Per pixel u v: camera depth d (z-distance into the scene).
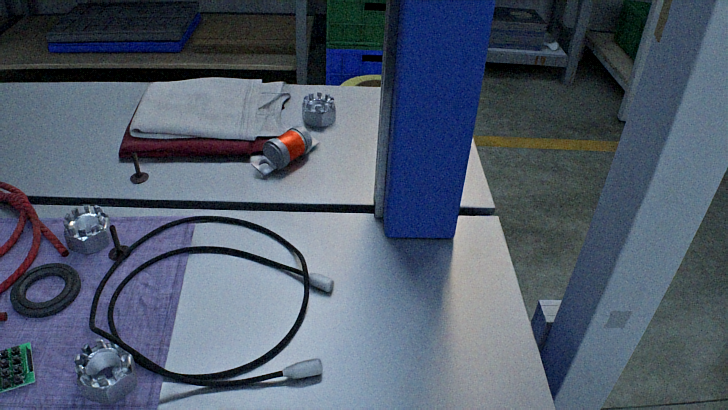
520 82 2.722
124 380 0.446
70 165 0.717
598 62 3.001
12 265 0.565
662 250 0.498
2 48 2.392
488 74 2.773
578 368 0.603
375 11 2.245
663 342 1.471
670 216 0.473
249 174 0.720
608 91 2.712
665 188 0.454
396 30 0.524
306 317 0.539
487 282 0.588
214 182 0.702
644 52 2.257
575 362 0.596
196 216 0.639
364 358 0.504
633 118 0.479
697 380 1.369
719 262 1.741
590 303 0.557
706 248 1.795
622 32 2.697
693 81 0.394
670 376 1.380
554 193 2.002
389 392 0.477
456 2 0.473
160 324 0.519
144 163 0.728
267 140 0.777
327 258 0.605
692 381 1.367
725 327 1.517
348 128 0.822
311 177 0.721
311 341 0.516
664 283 0.525
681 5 0.400
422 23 0.484
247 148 0.740
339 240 0.629
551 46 2.713
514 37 2.654
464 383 0.487
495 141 2.263
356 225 0.651
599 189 2.036
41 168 0.708
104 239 0.591
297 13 2.134
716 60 0.383
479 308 0.558
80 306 0.529
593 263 0.555
